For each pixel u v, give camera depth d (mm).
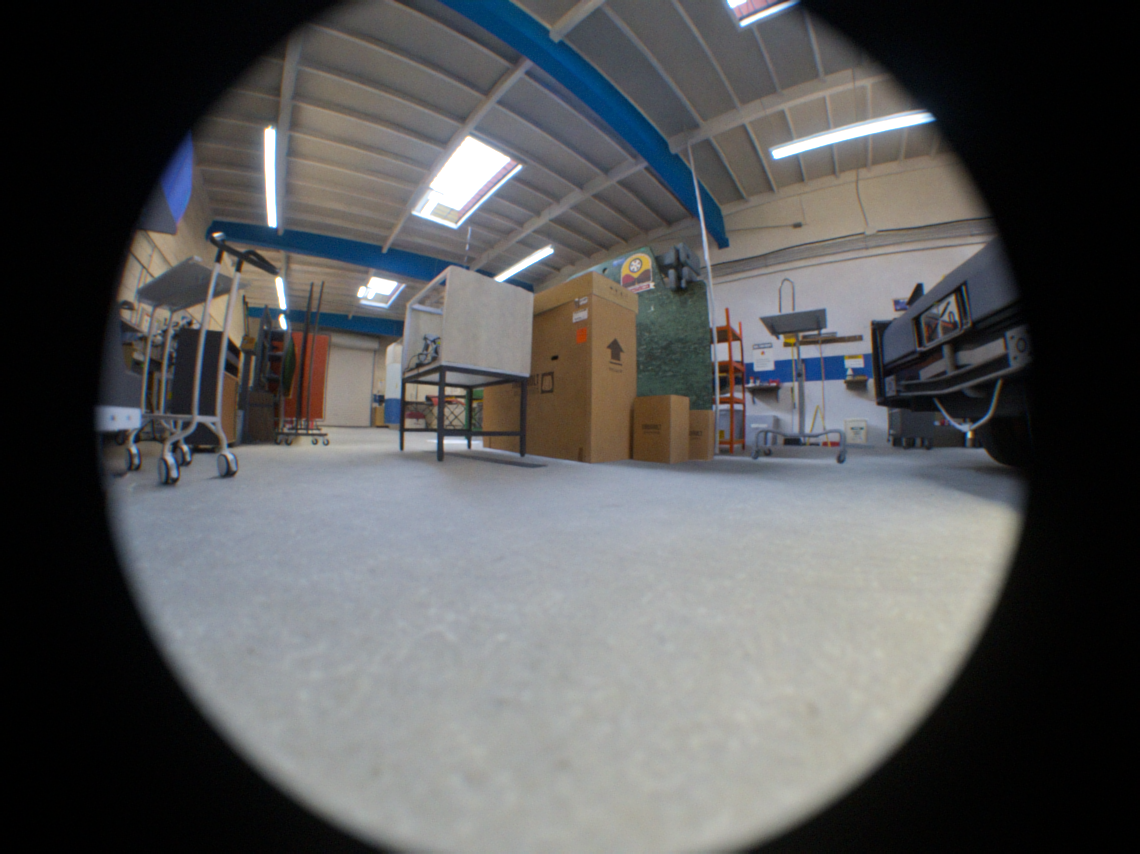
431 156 3933
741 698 224
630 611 419
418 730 189
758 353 4988
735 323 5290
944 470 1222
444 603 420
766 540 660
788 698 207
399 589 440
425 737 183
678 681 265
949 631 198
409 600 413
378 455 2319
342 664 247
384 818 101
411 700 223
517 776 157
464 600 436
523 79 2728
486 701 239
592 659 313
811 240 4169
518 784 150
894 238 3141
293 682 198
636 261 3484
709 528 791
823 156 3346
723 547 648
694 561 587
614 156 4226
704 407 2895
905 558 419
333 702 193
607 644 342
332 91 2279
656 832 107
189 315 3597
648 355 3365
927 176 2506
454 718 211
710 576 513
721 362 3265
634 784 149
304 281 7191
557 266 8554
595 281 2409
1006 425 992
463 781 146
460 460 2297
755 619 359
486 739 192
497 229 6439
